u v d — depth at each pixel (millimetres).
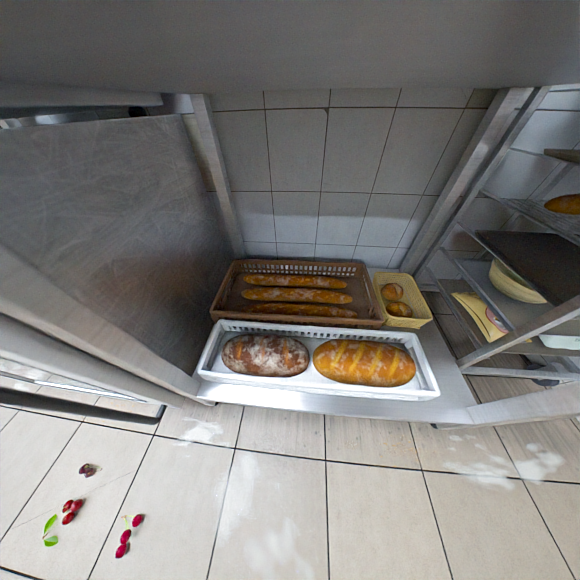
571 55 152
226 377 466
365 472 519
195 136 586
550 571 384
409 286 737
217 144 548
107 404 654
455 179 543
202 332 677
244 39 121
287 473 523
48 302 192
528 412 333
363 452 552
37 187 228
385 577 391
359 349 492
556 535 419
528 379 678
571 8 81
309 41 129
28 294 177
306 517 461
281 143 582
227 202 668
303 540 434
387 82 353
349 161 601
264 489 500
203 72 217
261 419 621
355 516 459
